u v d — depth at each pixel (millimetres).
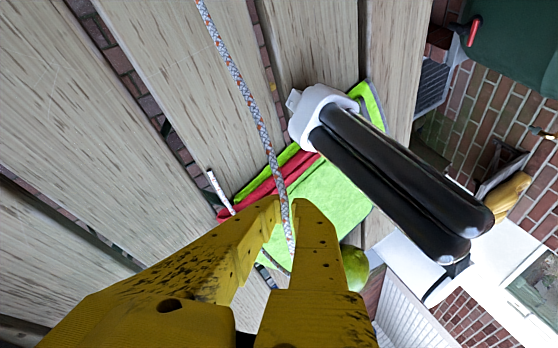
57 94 123
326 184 231
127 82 779
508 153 1401
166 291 70
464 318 2471
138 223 186
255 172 217
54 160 138
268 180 211
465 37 869
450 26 809
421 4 208
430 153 1462
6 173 752
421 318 3228
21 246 154
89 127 138
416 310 3236
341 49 192
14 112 119
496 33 782
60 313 195
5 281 160
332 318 51
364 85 217
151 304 55
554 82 735
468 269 1513
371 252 2349
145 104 838
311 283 74
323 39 180
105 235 178
